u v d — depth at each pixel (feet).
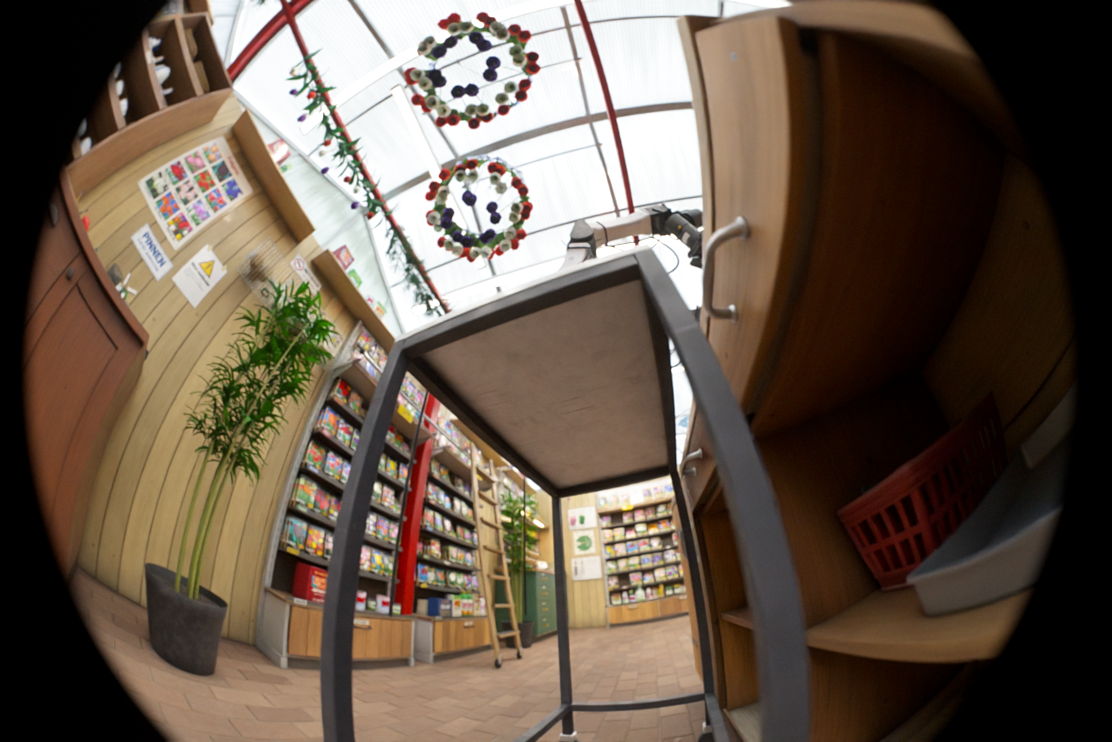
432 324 1.454
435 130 5.714
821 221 0.491
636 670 3.952
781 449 1.187
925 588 0.191
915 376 0.995
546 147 6.563
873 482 0.862
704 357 0.770
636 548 13.165
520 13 2.862
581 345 1.597
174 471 1.777
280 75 2.524
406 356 1.470
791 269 0.702
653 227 2.534
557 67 4.622
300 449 4.241
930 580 0.185
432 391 1.701
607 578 12.913
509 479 13.418
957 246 0.352
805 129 0.368
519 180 4.390
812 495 0.991
